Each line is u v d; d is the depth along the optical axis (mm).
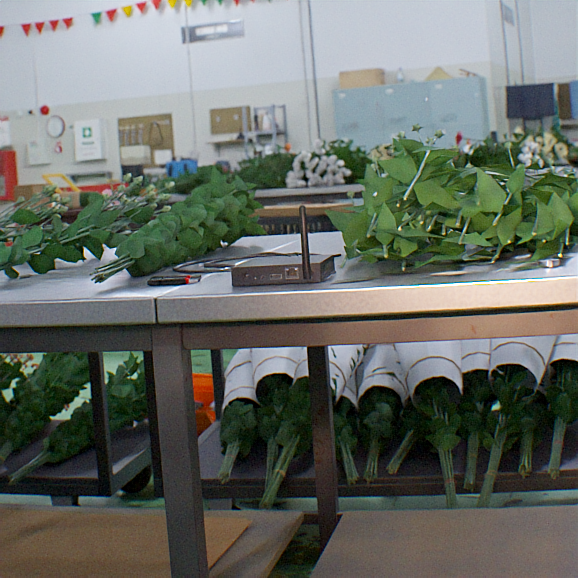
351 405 3011
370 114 13081
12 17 15576
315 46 13820
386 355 2956
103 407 2564
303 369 2703
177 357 1362
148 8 14731
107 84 14966
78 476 2587
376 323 1307
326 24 13765
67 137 15208
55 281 1624
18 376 3251
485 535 1975
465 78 12641
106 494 2557
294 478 2455
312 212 5226
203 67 14414
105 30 14983
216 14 14346
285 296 1298
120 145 14862
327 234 2258
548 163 2050
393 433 2624
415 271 1380
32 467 2608
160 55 14657
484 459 2470
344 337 1317
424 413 2638
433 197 1510
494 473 2305
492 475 2298
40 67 15386
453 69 13143
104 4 14992
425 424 2507
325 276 1387
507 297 1232
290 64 13948
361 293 1275
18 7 15537
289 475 2483
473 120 12603
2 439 2764
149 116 14694
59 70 15264
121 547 2046
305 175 5985
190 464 1357
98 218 1996
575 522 1987
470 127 12617
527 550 1870
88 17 15089
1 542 2103
